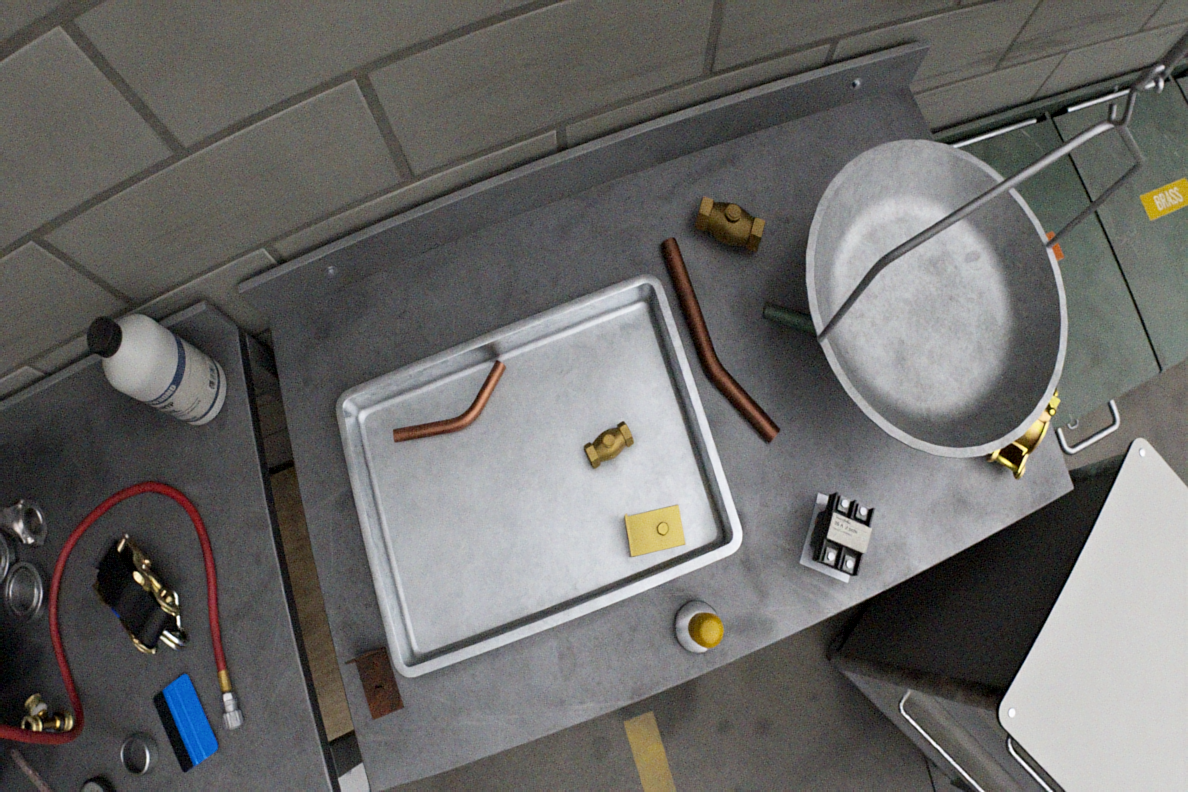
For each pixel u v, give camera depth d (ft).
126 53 1.678
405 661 2.648
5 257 2.105
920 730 4.006
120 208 2.188
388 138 2.494
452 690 2.747
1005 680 2.812
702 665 2.733
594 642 2.769
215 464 2.976
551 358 3.003
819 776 5.232
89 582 2.880
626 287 2.897
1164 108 4.045
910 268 2.617
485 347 2.900
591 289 3.075
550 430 2.940
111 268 2.438
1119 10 3.293
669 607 2.786
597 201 3.162
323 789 2.673
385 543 2.850
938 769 5.071
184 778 2.688
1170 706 2.585
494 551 2.845
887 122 3.206
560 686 2.737
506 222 3.157
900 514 2.822
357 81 2.176
